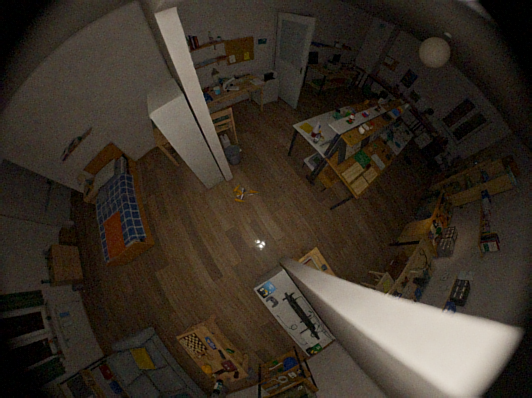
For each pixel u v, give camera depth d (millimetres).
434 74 1425
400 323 153
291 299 1248
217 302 1753
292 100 2793
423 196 2331
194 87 780
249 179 2349
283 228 2115
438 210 1448
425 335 91
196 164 1624
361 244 2026
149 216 2126
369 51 2354
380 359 177
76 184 1534
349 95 3368
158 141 1737
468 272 586
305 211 2197
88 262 1717
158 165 2449
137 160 2466
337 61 2703
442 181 1924
